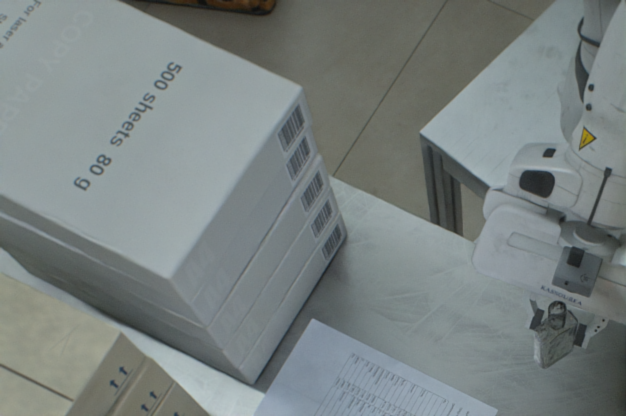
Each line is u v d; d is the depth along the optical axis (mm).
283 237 898
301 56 2026
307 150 873
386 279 1035
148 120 780
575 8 1350
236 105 787
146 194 757
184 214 752
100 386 759
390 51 2037
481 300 1030
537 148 809
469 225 1904
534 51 1324
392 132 1971
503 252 843
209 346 897
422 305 1026
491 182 1254
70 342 747
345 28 2053
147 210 753
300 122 820
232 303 859
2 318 752
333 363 1002
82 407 747
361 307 1024
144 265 738
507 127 1282
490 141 1274
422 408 988
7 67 793
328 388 992
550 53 1324
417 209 1913
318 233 973
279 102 789
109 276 827
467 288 1034
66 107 782
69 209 751
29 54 798
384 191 1925
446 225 1476
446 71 2024
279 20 2055
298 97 797
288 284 960
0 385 734
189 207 755
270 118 783
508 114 1289
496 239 836
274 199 851
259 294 909
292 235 916
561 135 1280
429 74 2020
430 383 997
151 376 820
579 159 761
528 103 1296
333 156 1948
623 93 713
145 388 820
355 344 1009
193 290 778
